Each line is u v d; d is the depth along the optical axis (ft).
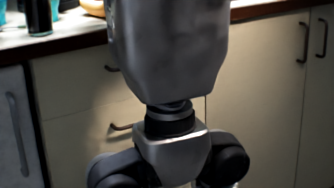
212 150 2.796
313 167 5.212
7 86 3.006
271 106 4.449
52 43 2.977
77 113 3.335
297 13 4.230
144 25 2.168
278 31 4.168
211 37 2.337
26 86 3.105
